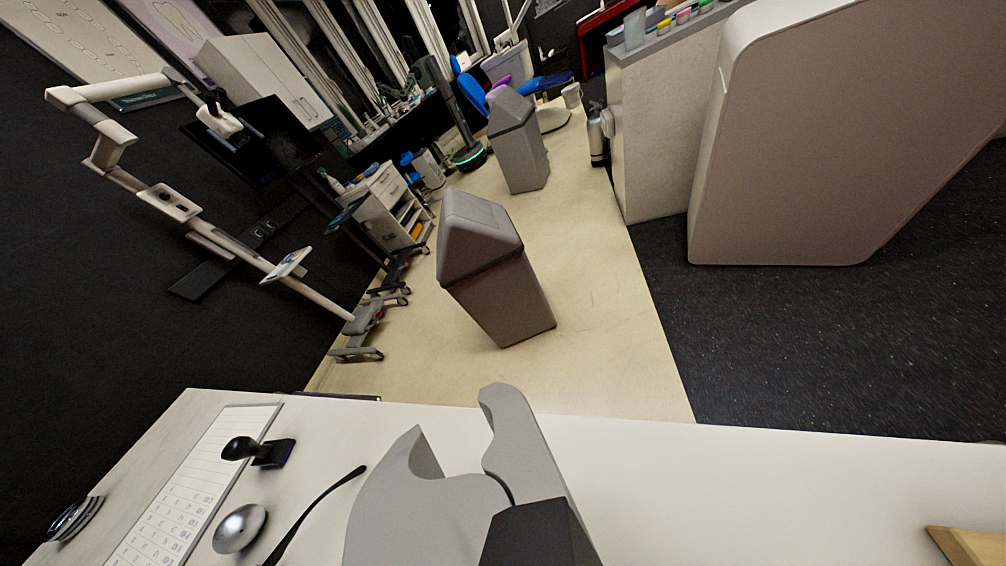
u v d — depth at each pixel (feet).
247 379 4.887
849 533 0.421
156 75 3.139
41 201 3.313
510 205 7.855
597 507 0.574
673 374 3.054
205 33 5.140
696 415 2.718
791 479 0.482
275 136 4.921
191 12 4.993
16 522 2.873
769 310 3.047
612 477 0.596
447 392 4.338
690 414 2.745
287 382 5.478
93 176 3.700
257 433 1.303
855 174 2.298
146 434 1.937
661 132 3.653
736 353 2.916
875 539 0.407
